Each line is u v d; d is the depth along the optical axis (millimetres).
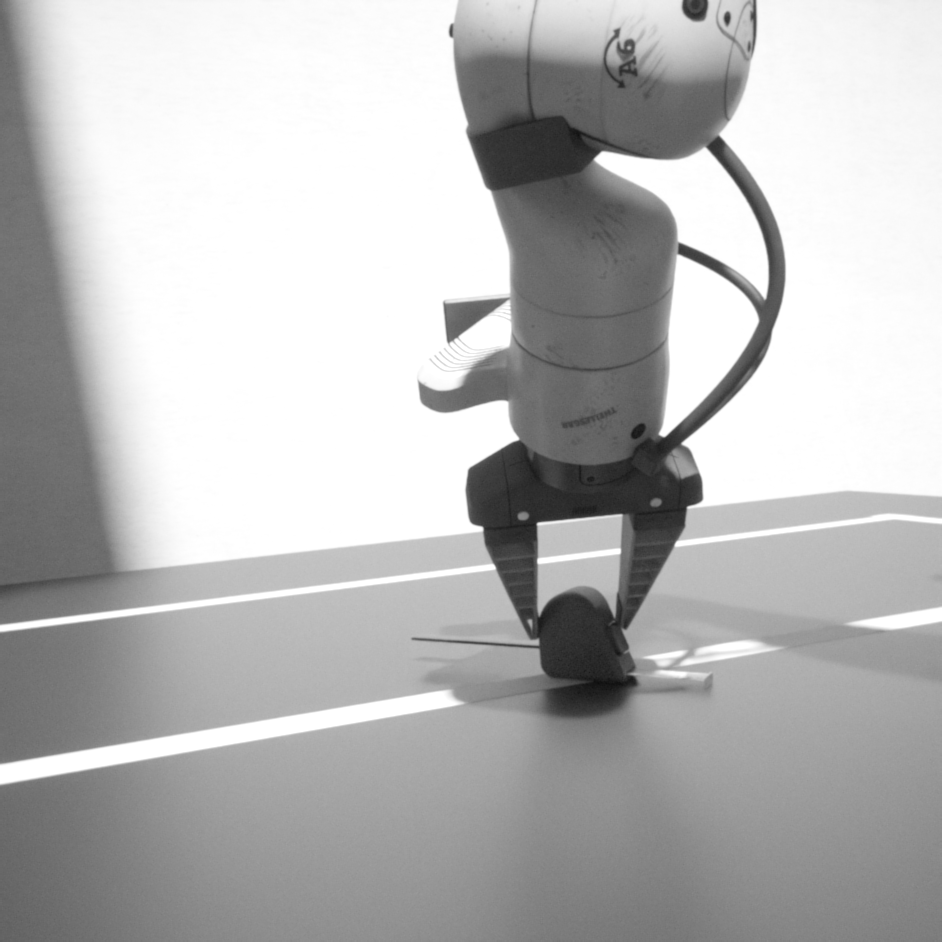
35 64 1374
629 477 452
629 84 303
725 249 1739
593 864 327
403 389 1557
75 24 1389
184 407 1451
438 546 1218
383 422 1548
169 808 405
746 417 1762
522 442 479
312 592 933
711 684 528
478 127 339
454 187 1575
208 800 411
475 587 894
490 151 341
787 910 288
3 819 406
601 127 321
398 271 1549
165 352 1440
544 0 306
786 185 1776
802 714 467
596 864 327
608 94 308
